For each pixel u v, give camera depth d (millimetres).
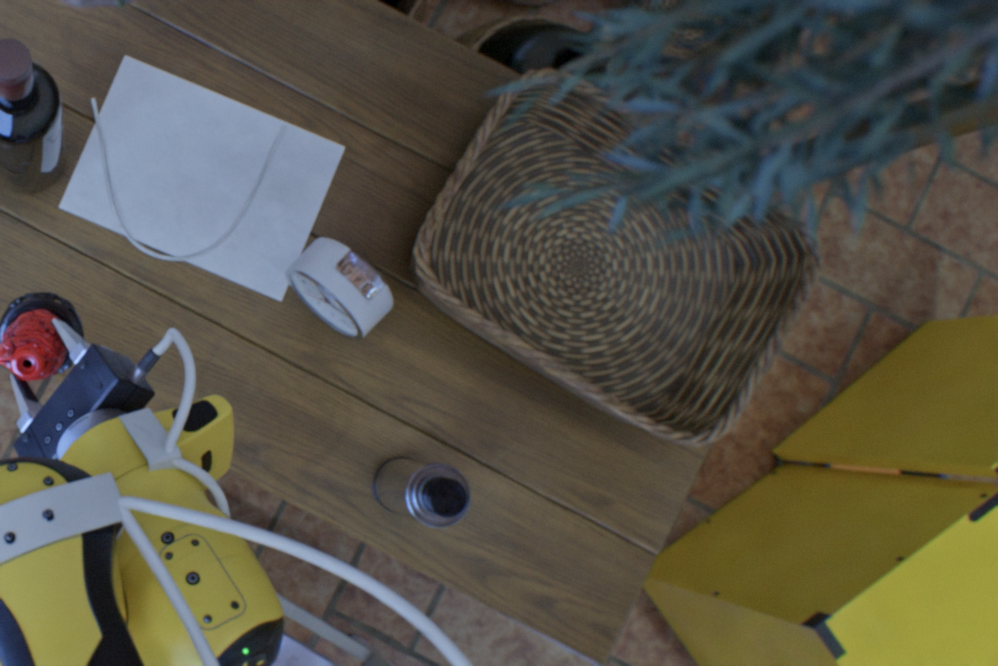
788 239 924
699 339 976
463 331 982
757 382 894
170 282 986
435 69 1000
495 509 970
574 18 1701
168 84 999
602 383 973
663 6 1696
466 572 966
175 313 984
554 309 978
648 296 979
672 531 1641
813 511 1463
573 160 988
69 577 455
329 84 999
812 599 1283
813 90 191
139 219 990
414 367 980
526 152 989
